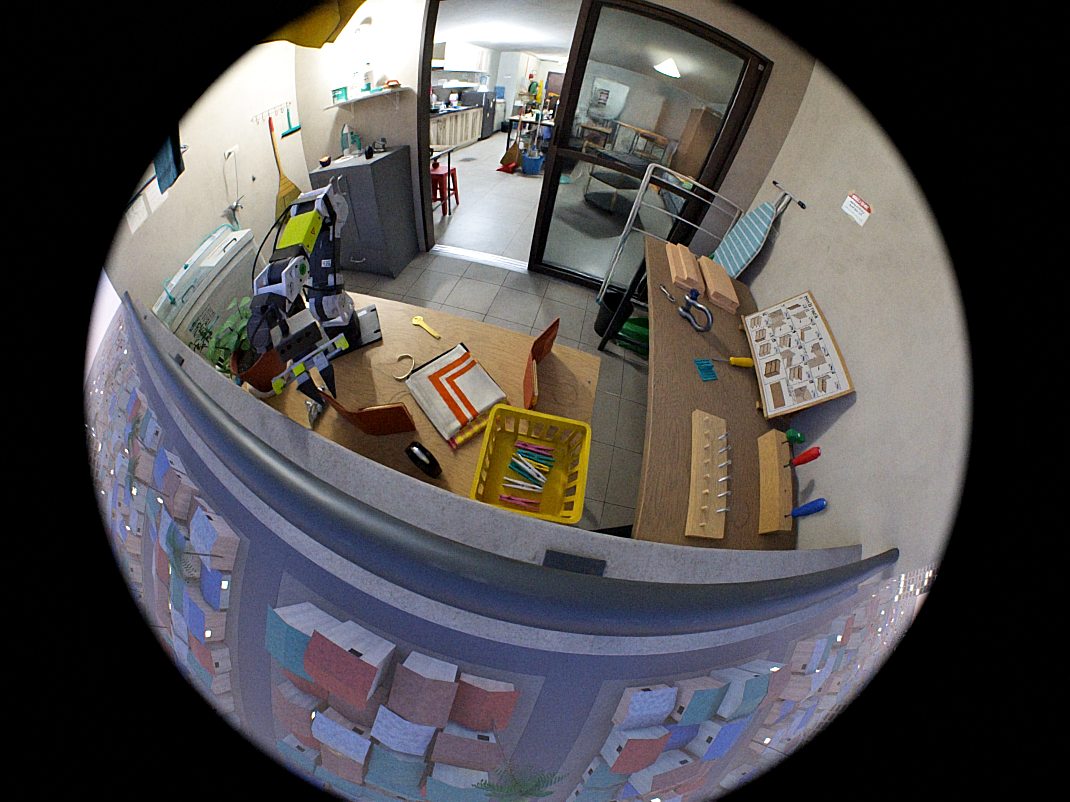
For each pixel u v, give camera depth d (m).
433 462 0.445
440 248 2.021
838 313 0.490
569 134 1.075
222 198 0.665
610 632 0.113
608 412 1.531
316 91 0.646
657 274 0.898
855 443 0.383
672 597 0.122
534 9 0.687
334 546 0.114
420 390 0.558
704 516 0.495
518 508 0.487
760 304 0.959
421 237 1.879
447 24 0.991
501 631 0.198
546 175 1.314
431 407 0.544
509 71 3.475
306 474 0.134
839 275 0.464
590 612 0.114
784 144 0.560
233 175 0.638
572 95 0.848
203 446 0.205
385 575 0.114
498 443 0.539
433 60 1.662
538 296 1.877
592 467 1.375
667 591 0.127
